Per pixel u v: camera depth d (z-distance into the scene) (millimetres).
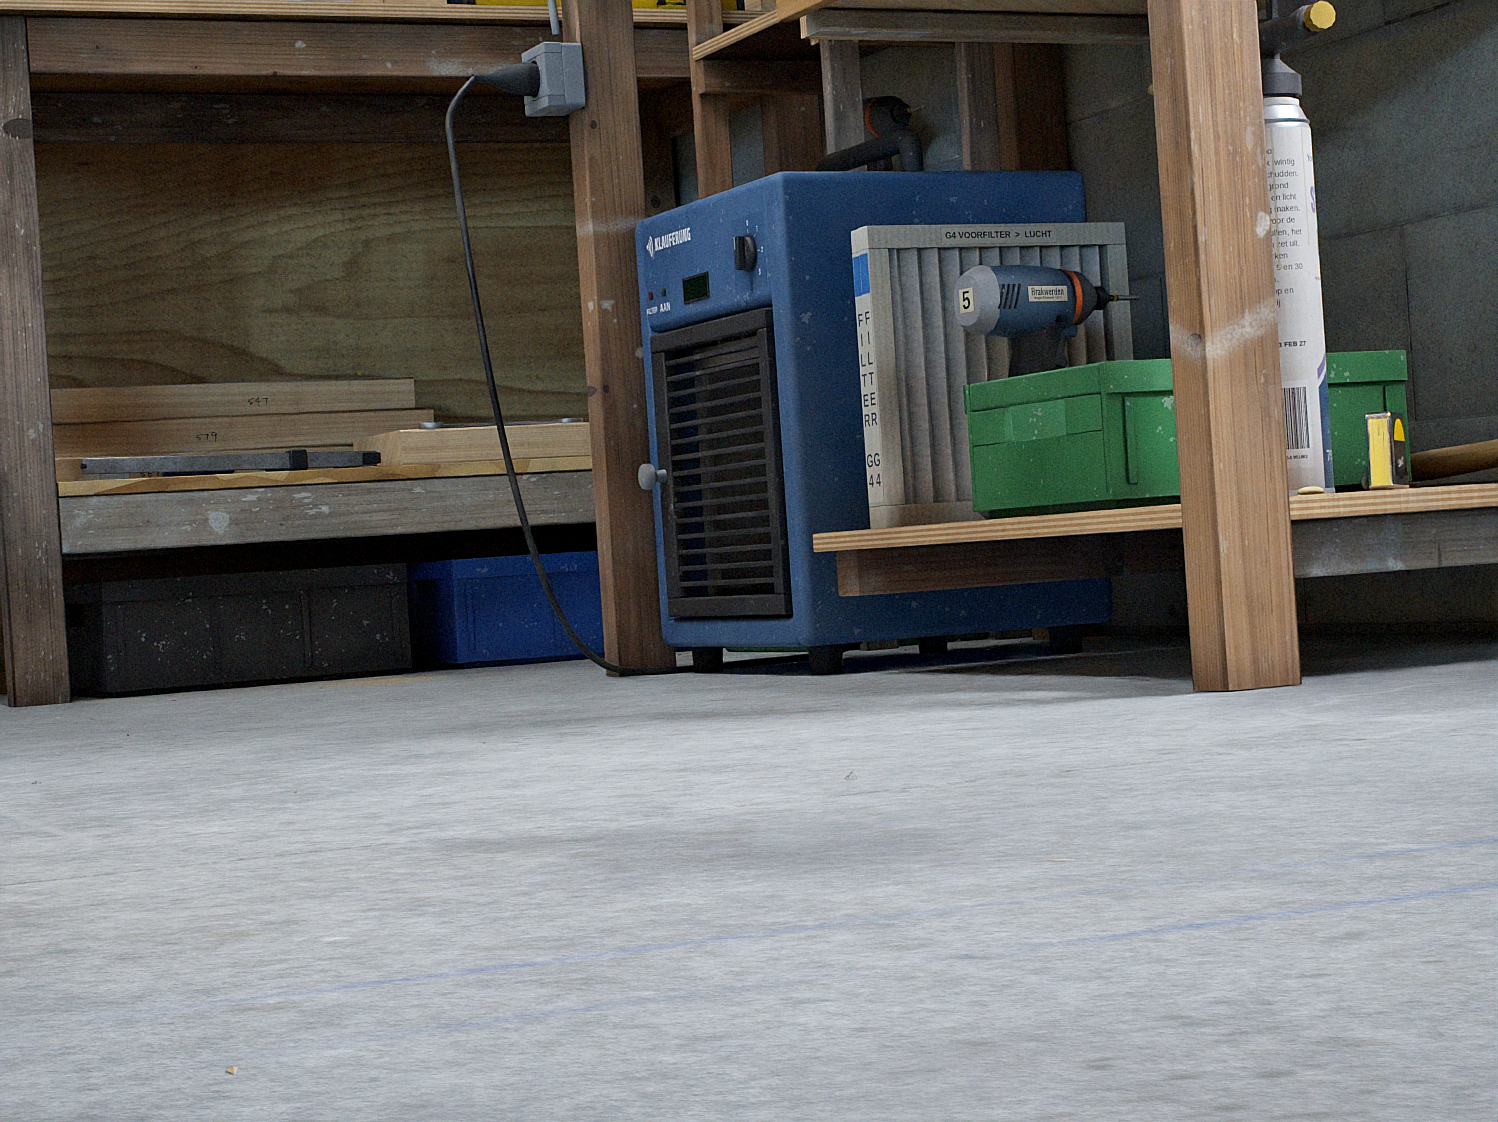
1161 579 3298
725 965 861
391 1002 832
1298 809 1213
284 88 4150
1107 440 2324
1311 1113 590
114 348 4102
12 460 3490
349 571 3701
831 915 963
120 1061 758
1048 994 766
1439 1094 600
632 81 3175
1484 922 845
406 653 3736
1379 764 1405
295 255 4217
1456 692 1921
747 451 3054
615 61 3167
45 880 1274
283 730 2473
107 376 4096
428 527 3711
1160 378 2341
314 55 3663
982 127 3547
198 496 3585
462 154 4330
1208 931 865
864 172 2875
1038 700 2158
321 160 4237
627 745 1949
